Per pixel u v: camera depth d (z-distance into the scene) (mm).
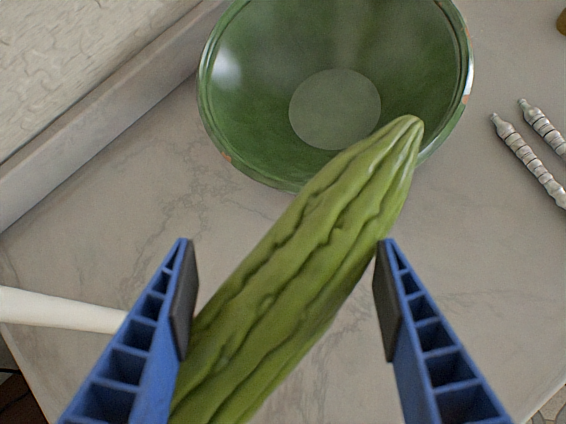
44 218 504
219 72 437
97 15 422
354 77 477
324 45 476
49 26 399
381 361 395
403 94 439
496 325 387
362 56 470
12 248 499
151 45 475
